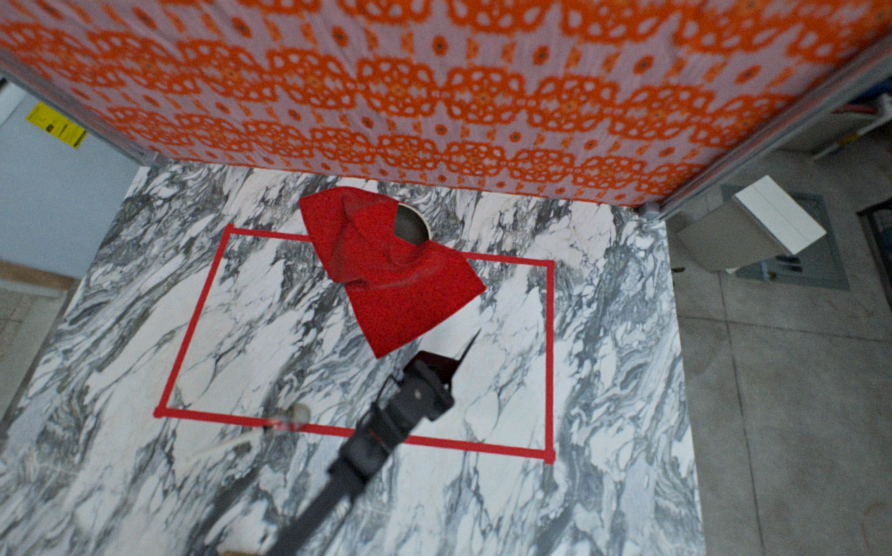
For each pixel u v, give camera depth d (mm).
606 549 617
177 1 467
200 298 766
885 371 1567
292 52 527
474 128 648
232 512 628
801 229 1343
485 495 643
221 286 777
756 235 1407
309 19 471
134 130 784
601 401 704
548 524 629
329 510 355
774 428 1476
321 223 833
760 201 1385
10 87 912
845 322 1644
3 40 569
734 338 1609
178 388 700
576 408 699
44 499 630
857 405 1514
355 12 454
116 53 569
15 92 922
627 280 797
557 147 674
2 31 551
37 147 990
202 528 619
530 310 769
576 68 498
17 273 1443
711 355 1580
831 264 1746
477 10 434
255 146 792
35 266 1055
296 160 831
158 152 862
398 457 663
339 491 373
